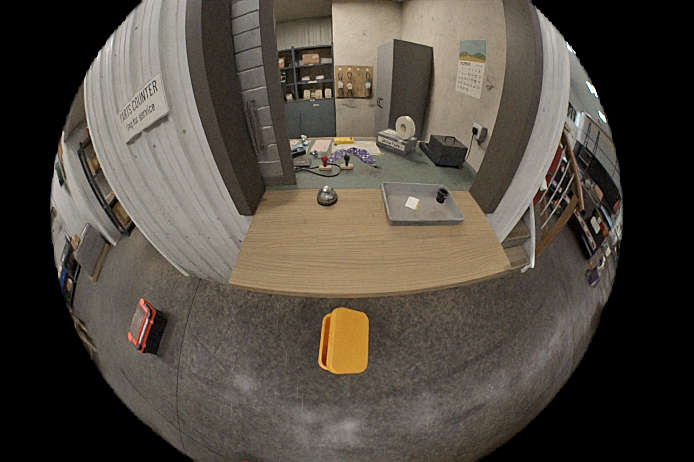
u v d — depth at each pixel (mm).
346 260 528
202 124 396
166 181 550
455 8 442
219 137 435
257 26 316
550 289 893
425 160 971
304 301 1311
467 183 807
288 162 706
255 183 690
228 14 236
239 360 903
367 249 553
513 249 1261
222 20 232
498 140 493
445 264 491
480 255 496
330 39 2303
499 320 947
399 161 952
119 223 1464
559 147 777
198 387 608
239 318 1165
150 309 804
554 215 1756
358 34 1606
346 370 624
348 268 508
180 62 248
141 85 235
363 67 1968
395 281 469
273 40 364
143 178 527
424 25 953
